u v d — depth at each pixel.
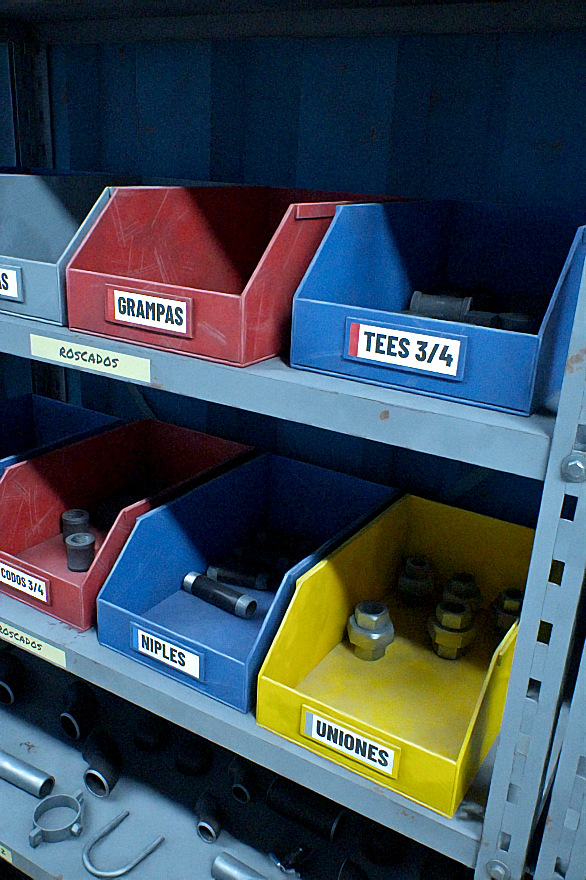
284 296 0.675
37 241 0.953
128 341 0.705
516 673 0.581
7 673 1.333
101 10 1.055
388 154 0.981
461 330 0.565
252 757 0.761
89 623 0.898
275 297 0.663
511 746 0.601
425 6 0.901
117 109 1.219
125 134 1.224
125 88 1.200
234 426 1.274
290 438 1.182
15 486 1.017
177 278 0.854
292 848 1.071
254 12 1.009
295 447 1.182
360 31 0.948
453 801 0.658
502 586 0.952
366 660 0.864
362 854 1.080
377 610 0.872
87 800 1.145
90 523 1.143
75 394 1.397
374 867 1.061
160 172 1.167
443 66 0.952
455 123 0.964
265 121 1.095
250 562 1.041
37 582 0.909
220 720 0.770
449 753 0.735
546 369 0.569
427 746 0.743
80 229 0.749
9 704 1.319
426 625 0.936
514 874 0.634
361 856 1.076
